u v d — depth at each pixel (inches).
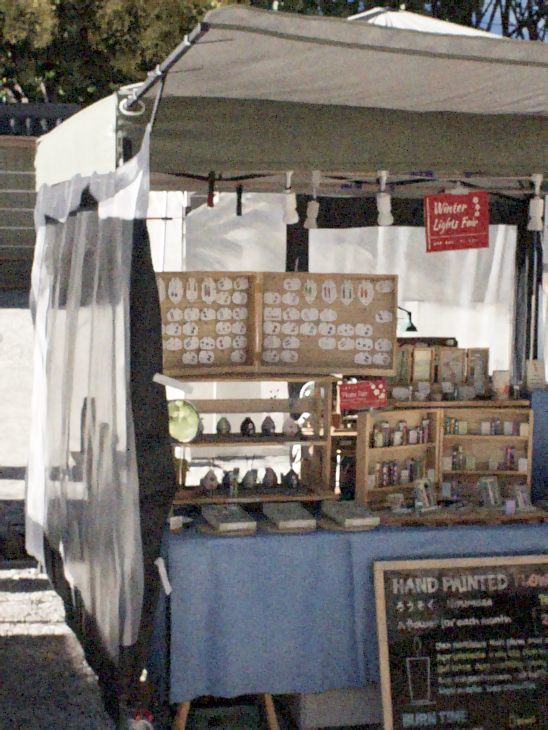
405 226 283.09
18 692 198.51
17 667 210.00
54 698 196.25
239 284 189.82
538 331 287.88
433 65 136.75
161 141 167.82
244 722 178.93
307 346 191.87
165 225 388.25
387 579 176.29
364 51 131.77
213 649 173.36
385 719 172.71
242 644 173.92
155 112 151.86
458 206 180.95
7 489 351.87
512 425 194.82
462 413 195.53
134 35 963.45
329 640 176.81
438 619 176.98
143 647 164.00
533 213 183.23
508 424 194.83
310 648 175.50
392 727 172.85
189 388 160.90
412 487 192.01
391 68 138.68
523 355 288.80
